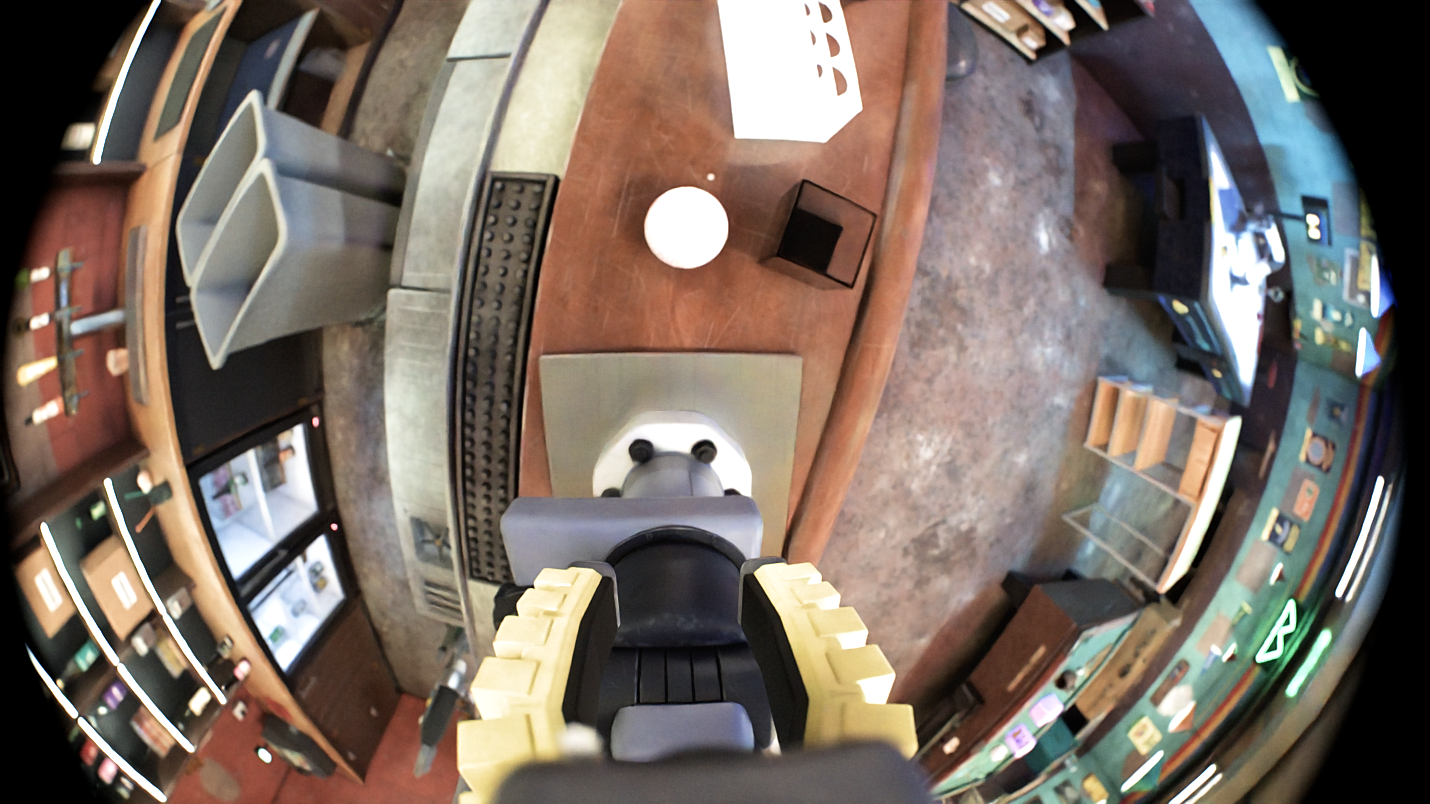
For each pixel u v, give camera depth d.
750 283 0.383
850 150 0.336
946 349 1.528
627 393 0.398
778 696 0.067
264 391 0.923
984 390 1.613
